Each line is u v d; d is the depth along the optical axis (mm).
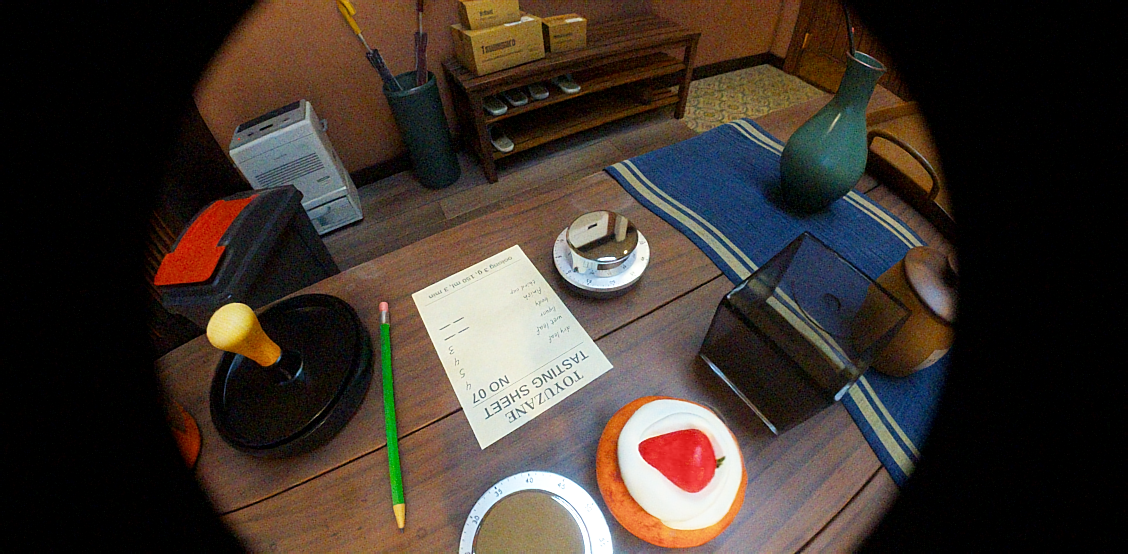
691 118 1887
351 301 306
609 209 358
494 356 264
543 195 378
